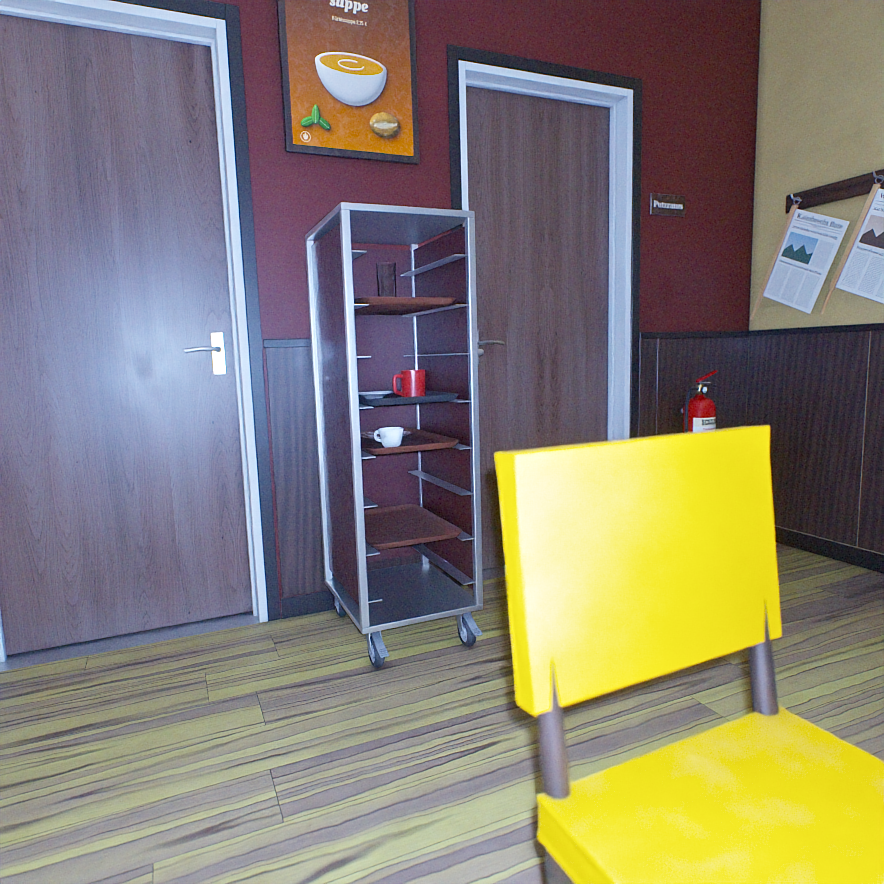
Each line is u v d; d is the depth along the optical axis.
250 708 1.777
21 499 2.101
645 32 2.733
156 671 2.008
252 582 2.409
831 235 2.704
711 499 0.833
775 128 2.953
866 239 2.573
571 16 2.583
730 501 0.848
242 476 2.378
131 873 1.213
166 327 2.216
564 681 0.733
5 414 2.056
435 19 2.360
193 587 2.353
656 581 0.790
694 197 2.943
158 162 2.148
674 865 0.627
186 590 2.345
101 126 2.070
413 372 2.006
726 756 0.792
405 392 2.025
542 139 2.716
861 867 0.618
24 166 2.000
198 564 2.351
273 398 2.280
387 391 2.275
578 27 2.601
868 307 2.633
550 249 2.793
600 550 0.754
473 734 1.623
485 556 2.842
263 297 2.230
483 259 2.670
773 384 3.071
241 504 2.388
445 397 1.976
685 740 0.827
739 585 0.854
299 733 1.651
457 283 2.027
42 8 1.930
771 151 2.982
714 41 2.885
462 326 2.019
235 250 2.176
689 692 1.789
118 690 1.898
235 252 2.177
